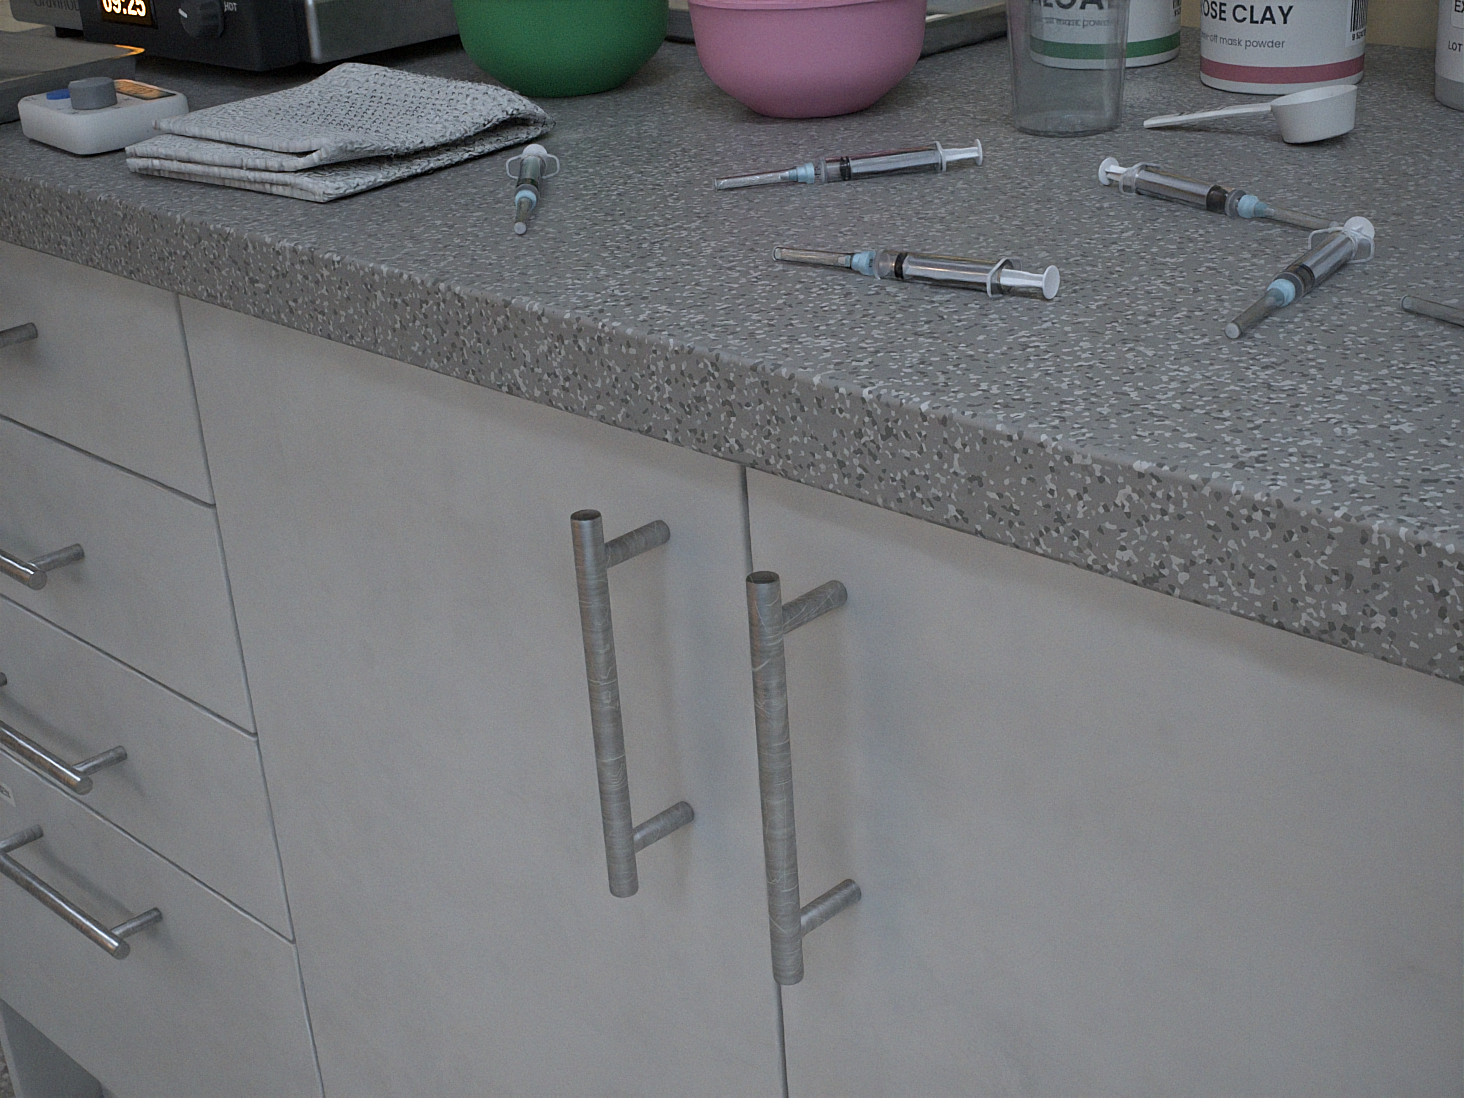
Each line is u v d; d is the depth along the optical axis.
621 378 0.720
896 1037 0.800
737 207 0.854
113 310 1.070
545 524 0.853
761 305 0.724
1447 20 0.930
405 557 0.942
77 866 1.386
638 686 0.845
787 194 0.869
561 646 0.875
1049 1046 0.738
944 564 0.694
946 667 0.710
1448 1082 0.613
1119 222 0.795
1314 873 0.624
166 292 1.022
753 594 0.702
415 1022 1.097
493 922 0.999
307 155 0.923
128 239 0.947
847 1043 0.824
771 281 0.751
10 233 1.036
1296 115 0.880
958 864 0.740
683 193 0.882
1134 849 0.675
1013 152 0.913
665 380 0.703
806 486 0.730
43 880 1.445
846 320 0.702
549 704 0.897
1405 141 0.888
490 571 0.895
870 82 0.982
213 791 1.183
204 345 1.012
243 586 1.069
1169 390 0.618
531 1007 1.000
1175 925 0.673
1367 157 0.866
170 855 1.262
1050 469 0.592
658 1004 0.916
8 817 1.453
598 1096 0.983
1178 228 0.782
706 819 0.842
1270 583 0.550
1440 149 0.871
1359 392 0.607
